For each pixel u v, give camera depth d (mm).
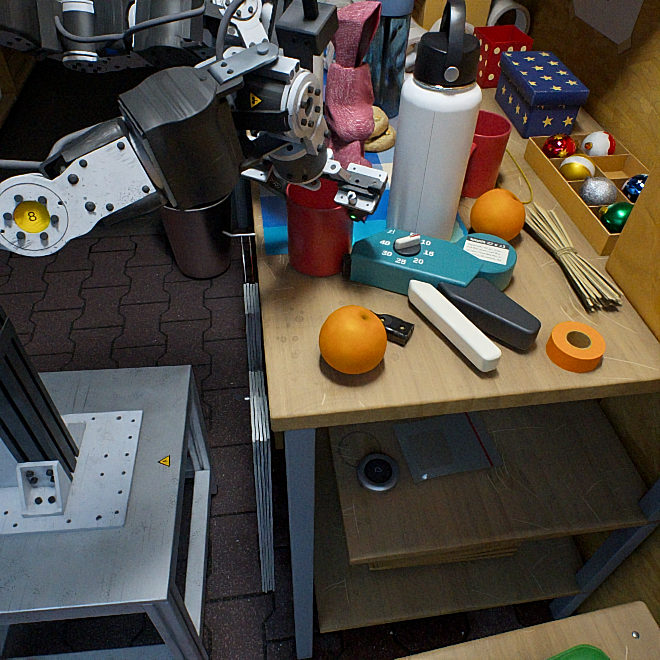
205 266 1967
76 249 2115
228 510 1420
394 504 916
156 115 426
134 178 431
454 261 667
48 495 908
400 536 880
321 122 515
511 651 617
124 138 422
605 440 1015
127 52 688
